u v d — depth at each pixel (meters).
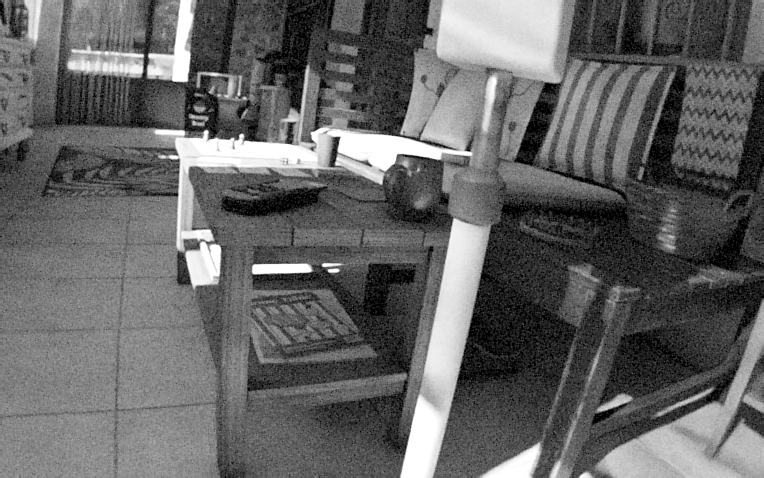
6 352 0.899
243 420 0.698
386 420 0.944
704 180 1.225
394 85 2.099
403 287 1.674
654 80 1.289
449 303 0.472
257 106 4.785
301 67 4.403
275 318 0.914
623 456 0.897
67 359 0.932
